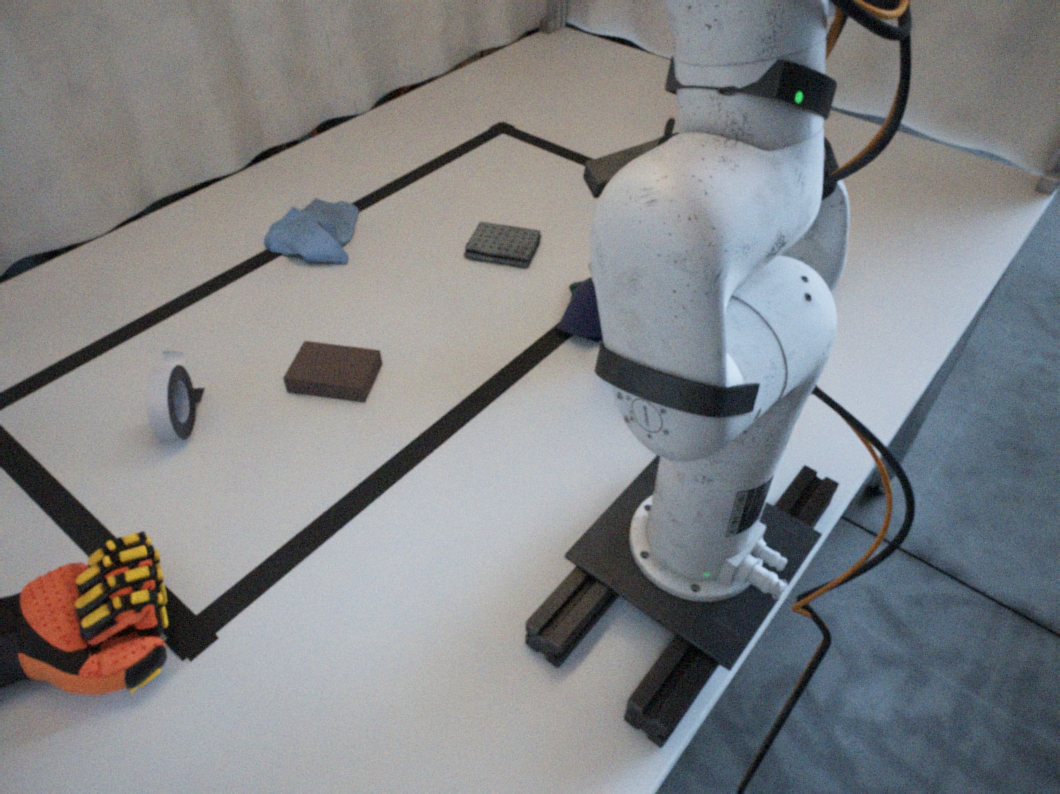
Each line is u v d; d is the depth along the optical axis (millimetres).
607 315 481
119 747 658
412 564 783
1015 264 2544
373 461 877
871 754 1462
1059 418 2065
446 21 1539
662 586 708
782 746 1471
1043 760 1456
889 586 1711
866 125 1443
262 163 1336
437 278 1113
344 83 1419
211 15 1171
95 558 708
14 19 973
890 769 1443
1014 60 1270
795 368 512
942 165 1342
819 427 916
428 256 1150
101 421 917
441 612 747
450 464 874
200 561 785
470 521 820
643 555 732
